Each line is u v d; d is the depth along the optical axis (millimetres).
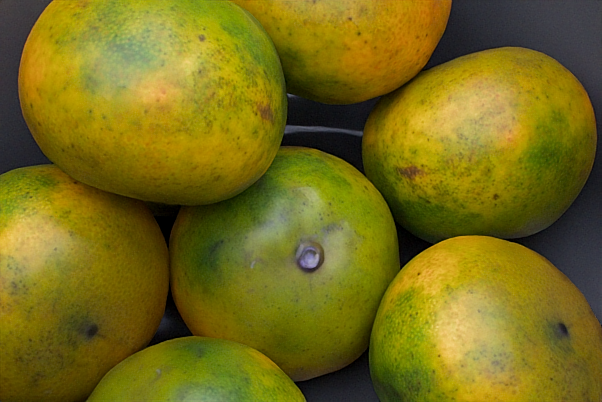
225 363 305
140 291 330
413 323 310
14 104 388
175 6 289
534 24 387
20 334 308
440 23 348
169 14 287
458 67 351
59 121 288
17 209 312
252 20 313
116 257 320
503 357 299
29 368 314
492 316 303
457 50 416
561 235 406
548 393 300
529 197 346
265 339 334
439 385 302
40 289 307
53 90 286
